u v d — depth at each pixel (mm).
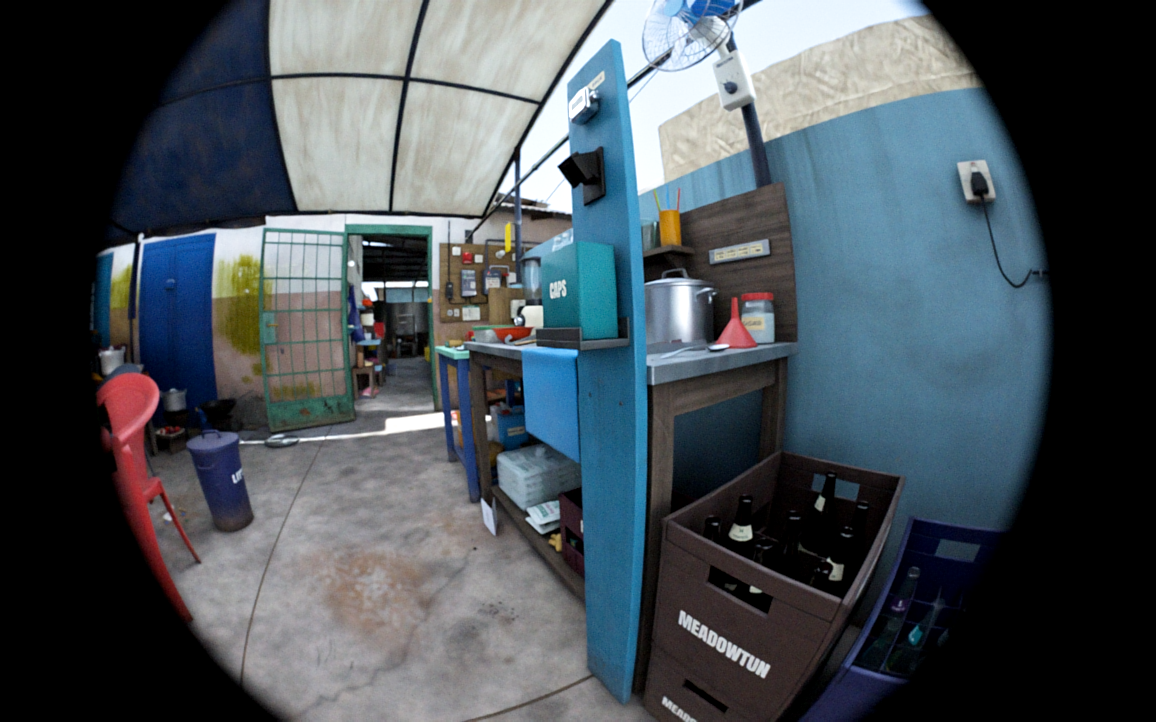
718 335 949
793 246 802
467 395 1601
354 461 2035
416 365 8408
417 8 1107
